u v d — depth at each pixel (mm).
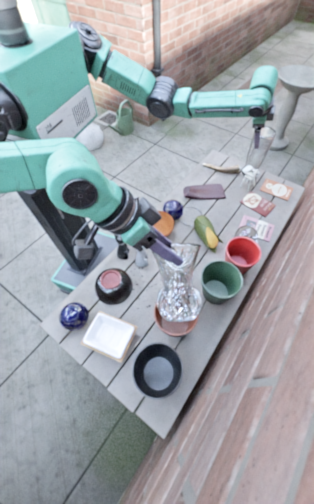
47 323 706
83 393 1242
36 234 1798
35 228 1829
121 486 1052
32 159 301
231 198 988
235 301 746
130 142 2435
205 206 963
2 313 1470
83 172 266
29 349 1358
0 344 1372
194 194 972
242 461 168
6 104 461
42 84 516
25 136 552
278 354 216
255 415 186
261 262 823
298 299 253
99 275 737
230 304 740
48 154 304
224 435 235
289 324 235
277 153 2347
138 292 761
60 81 558
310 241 369
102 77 691
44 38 523
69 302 742
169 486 323
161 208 956
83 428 1163
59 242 1095
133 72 681
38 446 1125
